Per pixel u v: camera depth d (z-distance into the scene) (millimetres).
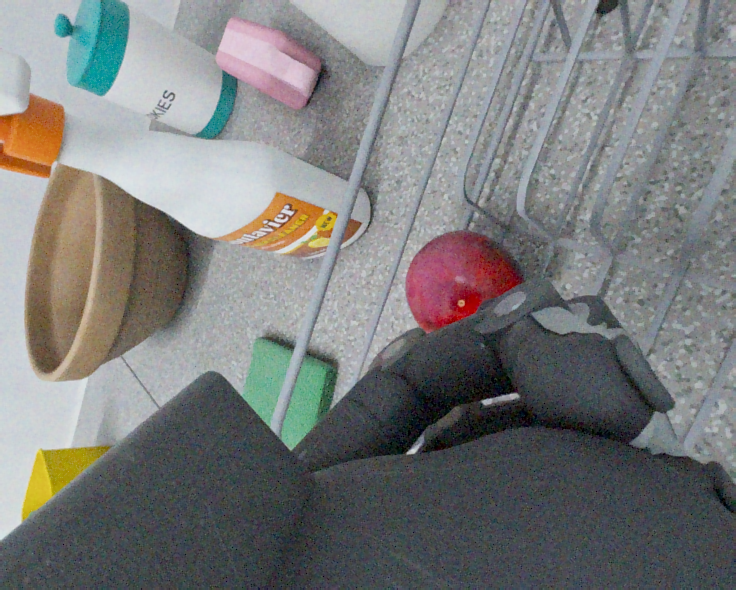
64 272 598
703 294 203
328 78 402
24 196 608
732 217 199
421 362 89
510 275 199
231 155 257
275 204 276
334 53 400
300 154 418
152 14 643
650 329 196
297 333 393
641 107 142
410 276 217
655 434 64
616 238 209
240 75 401
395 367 93
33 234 576
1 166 234
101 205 412
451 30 315
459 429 97
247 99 493
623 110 234
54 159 215
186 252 552
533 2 275
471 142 183
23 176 600
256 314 438
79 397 754
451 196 300
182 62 458
